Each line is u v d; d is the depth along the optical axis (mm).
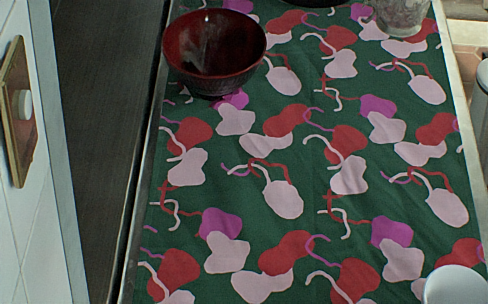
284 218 1053
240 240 1026
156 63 1325
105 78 1140
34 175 615
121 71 1152
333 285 980
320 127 1177
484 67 2371
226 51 1254
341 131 1172
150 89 1264
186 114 1189
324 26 1352
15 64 521
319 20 1364
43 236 647
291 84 1243
